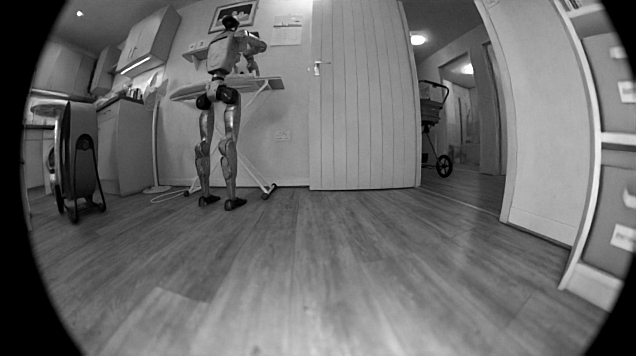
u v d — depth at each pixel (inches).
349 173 53.24
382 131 52.19
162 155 49.02
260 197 45.05
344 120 51.67
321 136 52.01
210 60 29.99
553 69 7.57
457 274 12.70
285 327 8.78
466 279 11.51
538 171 13.96
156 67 42.72
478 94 74.50
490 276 10.44
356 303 11.61
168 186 47.45
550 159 11.51
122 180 28.09
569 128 7.28
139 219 19.24
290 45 54.30
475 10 45.86
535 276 6.65
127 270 7.20
